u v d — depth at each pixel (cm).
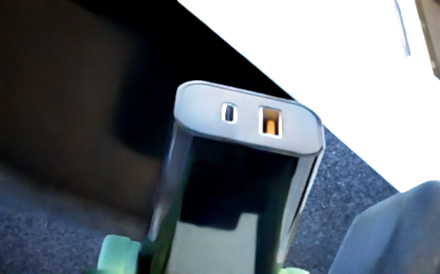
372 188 193.4
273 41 50.1
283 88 53.4
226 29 49.0
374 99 54.8
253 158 21.6
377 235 10.4
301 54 51.1
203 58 53.2
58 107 45.5
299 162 21.6
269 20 48.7
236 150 21.5
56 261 207.9
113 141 47.4
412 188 10.1
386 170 61.1
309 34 49.8
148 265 24.0
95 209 46.3
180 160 21.9
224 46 54.3
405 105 55.5
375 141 58.3
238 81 54.3
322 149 22.0
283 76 52.5
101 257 24.4
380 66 52.4
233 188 22.2
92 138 46.5
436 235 9.6
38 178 44.1
